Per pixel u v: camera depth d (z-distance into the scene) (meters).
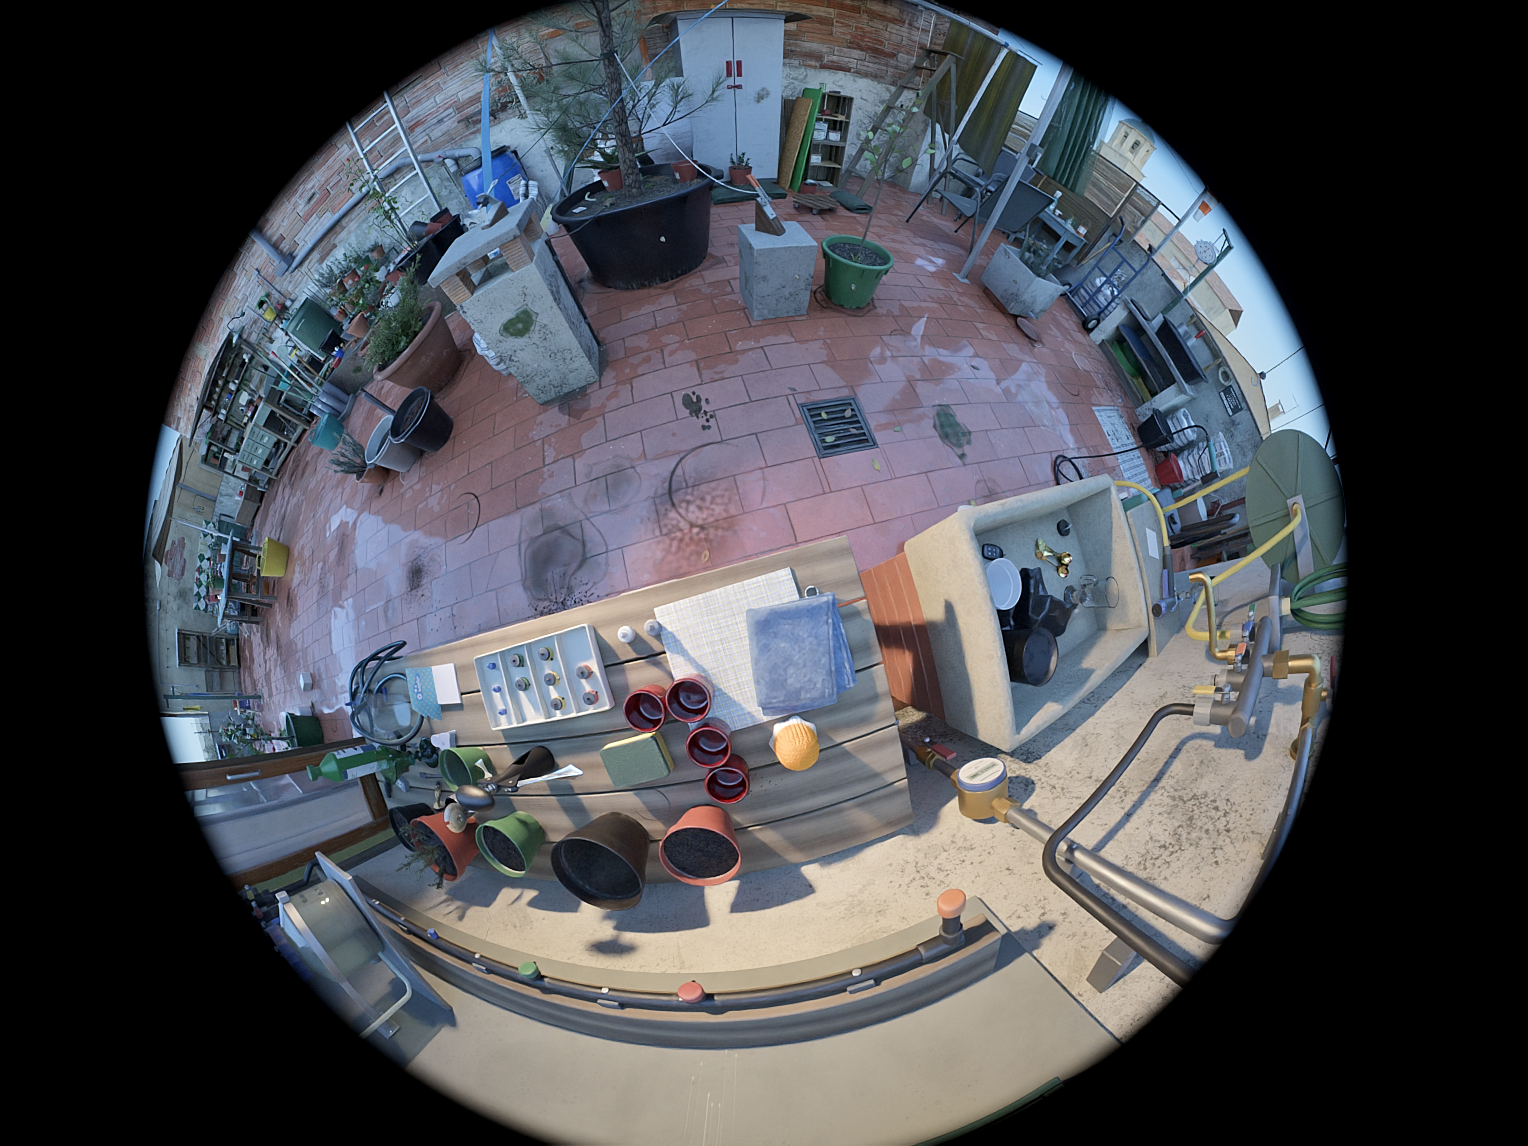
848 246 1.060
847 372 1.219
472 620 1.080
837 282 1.144
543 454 1.180
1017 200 0.713
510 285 0.630
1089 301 1.216
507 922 0.270
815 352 1.236
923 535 0.601
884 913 0.266
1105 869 0.114
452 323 1.398
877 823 0.426
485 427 1.216
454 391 1.271
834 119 0.915
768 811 0.435
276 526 1.246
